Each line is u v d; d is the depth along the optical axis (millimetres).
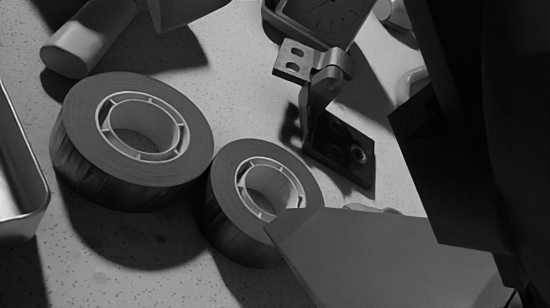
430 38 51
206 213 186
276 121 266
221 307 175
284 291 198
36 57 192
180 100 201
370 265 106
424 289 95
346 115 319
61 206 161
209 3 103
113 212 171
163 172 173
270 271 199
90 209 167
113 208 171
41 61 192
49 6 213
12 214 146
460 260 100
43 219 155
